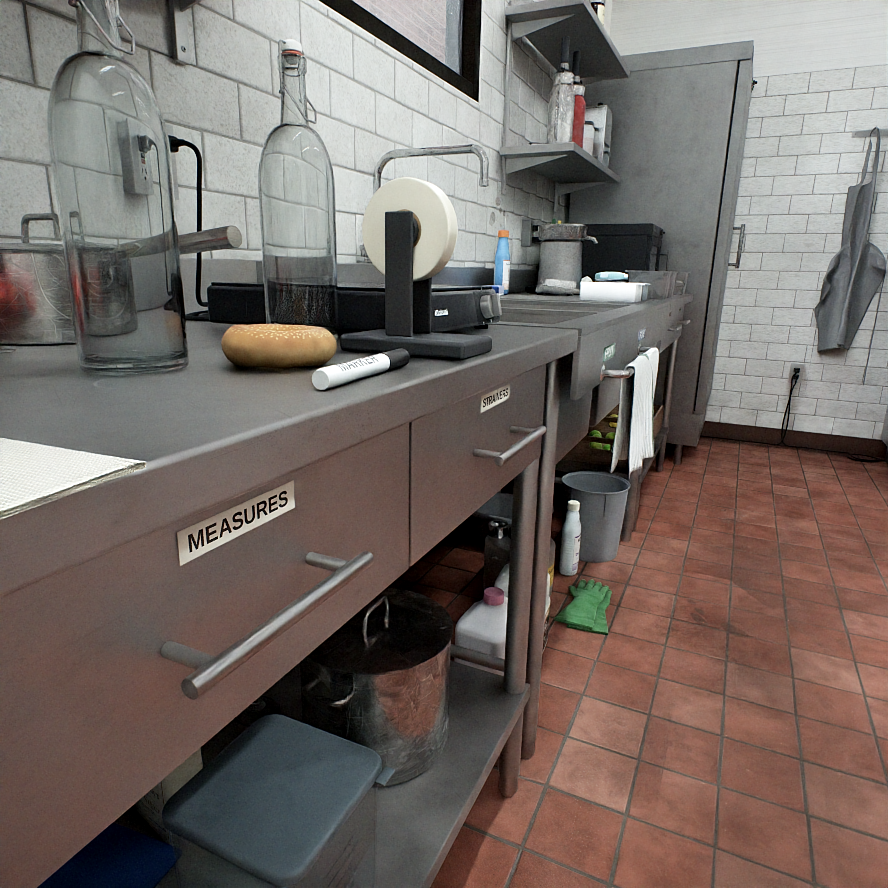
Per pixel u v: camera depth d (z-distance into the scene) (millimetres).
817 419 3687
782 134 3437
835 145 3349
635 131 3063
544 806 1202
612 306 1856
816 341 3597
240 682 407
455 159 2073
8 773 274
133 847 829
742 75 2829
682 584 2076
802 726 1430
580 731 1402
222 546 376
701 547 2361
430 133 1899
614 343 1303
